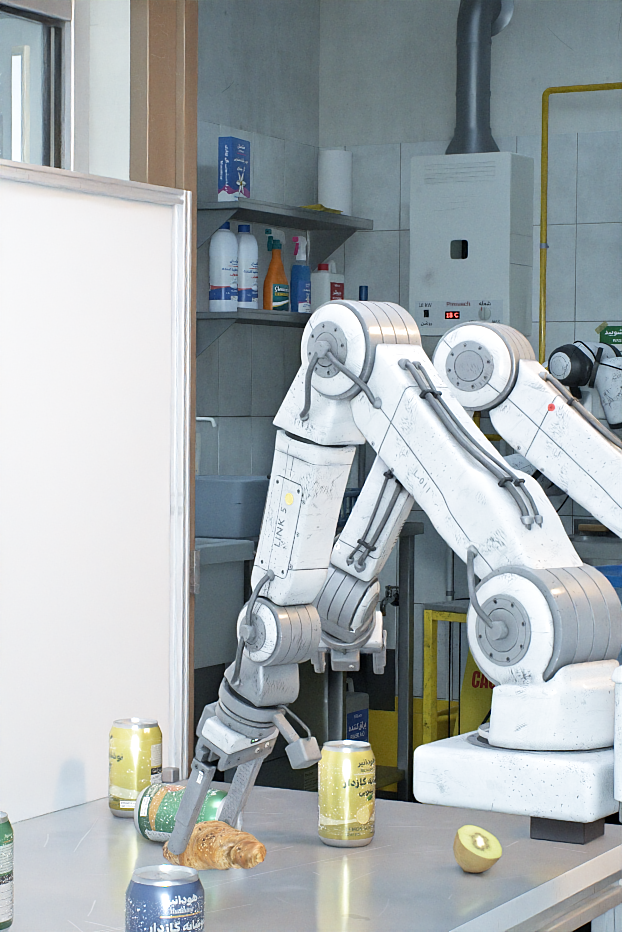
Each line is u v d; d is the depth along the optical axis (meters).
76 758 2.712
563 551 1.859
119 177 2.916
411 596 6.430
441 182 6.698
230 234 6.345
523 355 2.237
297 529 2.045
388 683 6.835
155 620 2.868
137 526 2.824
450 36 6.881
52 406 2.650
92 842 2.490
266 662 2.075
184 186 2.944
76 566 2.703
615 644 1.839
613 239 6.630
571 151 6.689
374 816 2.489
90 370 2.721
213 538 5.614
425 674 5.531
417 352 1.984
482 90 6.692
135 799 2.626
